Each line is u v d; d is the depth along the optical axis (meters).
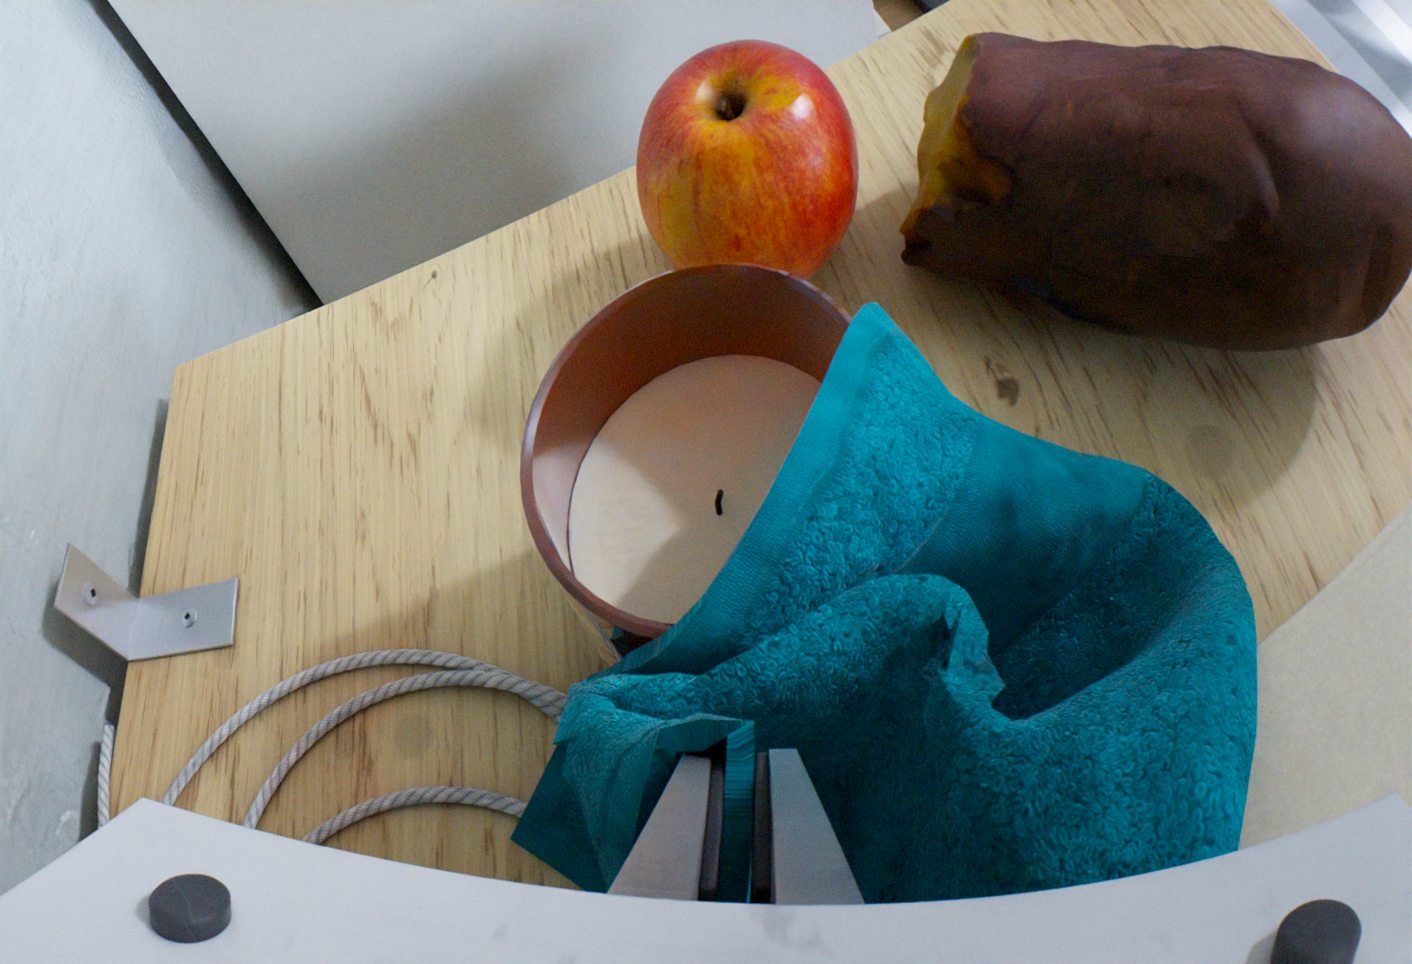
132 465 0.387
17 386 0.345
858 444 0.118
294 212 0.558
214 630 0.292
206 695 0.277
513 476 0.257
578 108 0.474
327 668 0.251
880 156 0.225
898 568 0.111
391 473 0.290
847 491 0.115
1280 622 0.074
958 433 0.112
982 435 0.110
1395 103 0.382
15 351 0.352
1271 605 0.078
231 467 0.344
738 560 0.122
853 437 0.119
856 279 0.210
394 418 0.306
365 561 0.274
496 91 0.479
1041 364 0.154
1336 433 0.078
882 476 0.114
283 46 0.491
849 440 0.119
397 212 0.542
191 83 0.517
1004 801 0.066
